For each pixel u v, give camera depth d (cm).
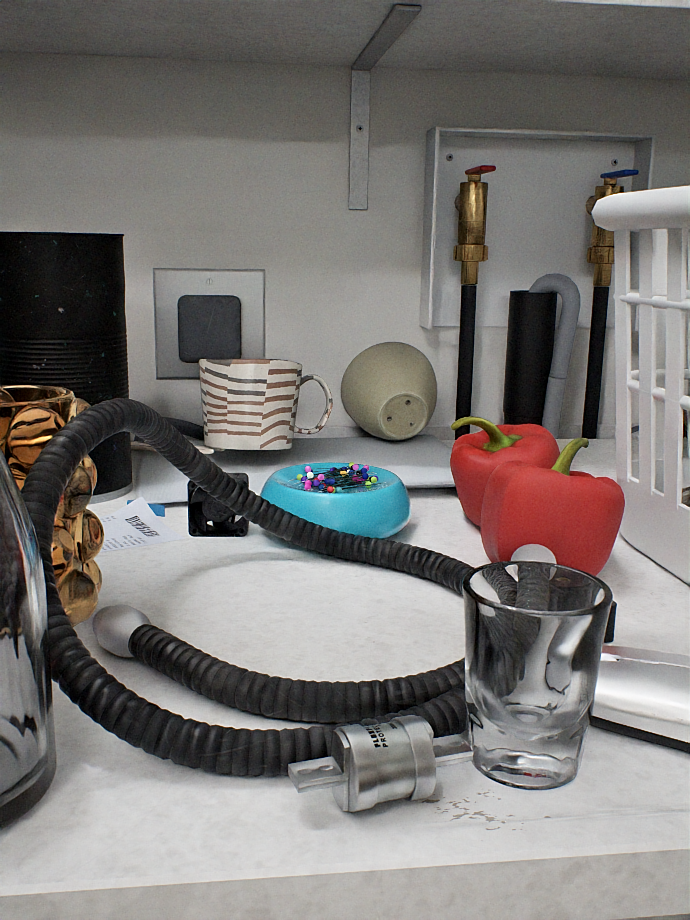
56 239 64.0
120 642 42.6
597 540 51.4
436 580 53.6
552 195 97.3
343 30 76.8
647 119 97.1
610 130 96.9
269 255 95.6
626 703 37.0
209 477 55.0
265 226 94.8
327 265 96.6
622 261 57.7
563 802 33.1
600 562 52.4
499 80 94.2
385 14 71.2
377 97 93.2
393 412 87.9
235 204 93.9
